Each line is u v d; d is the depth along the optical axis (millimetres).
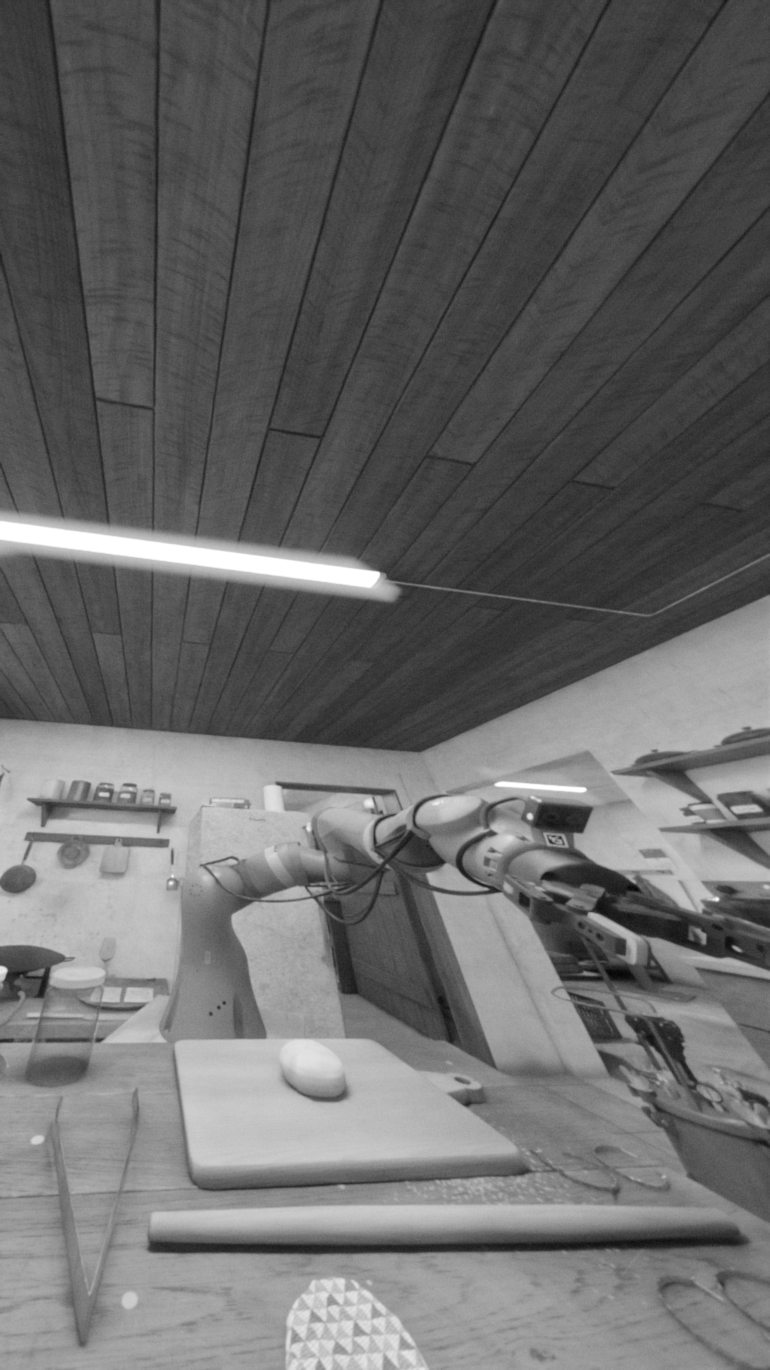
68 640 1685
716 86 479
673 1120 970
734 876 1265
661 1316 218
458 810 435
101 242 617
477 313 676
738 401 782
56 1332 198
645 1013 1121
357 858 751
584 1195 302
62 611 1498
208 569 1263
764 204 559
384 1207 268
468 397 793
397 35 458
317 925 1381
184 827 2215
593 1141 368
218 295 668
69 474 979
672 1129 961
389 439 873
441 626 1495
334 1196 291
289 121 512
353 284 649
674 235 588
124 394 811
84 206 584
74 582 1345
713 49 458
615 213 571
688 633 1471
